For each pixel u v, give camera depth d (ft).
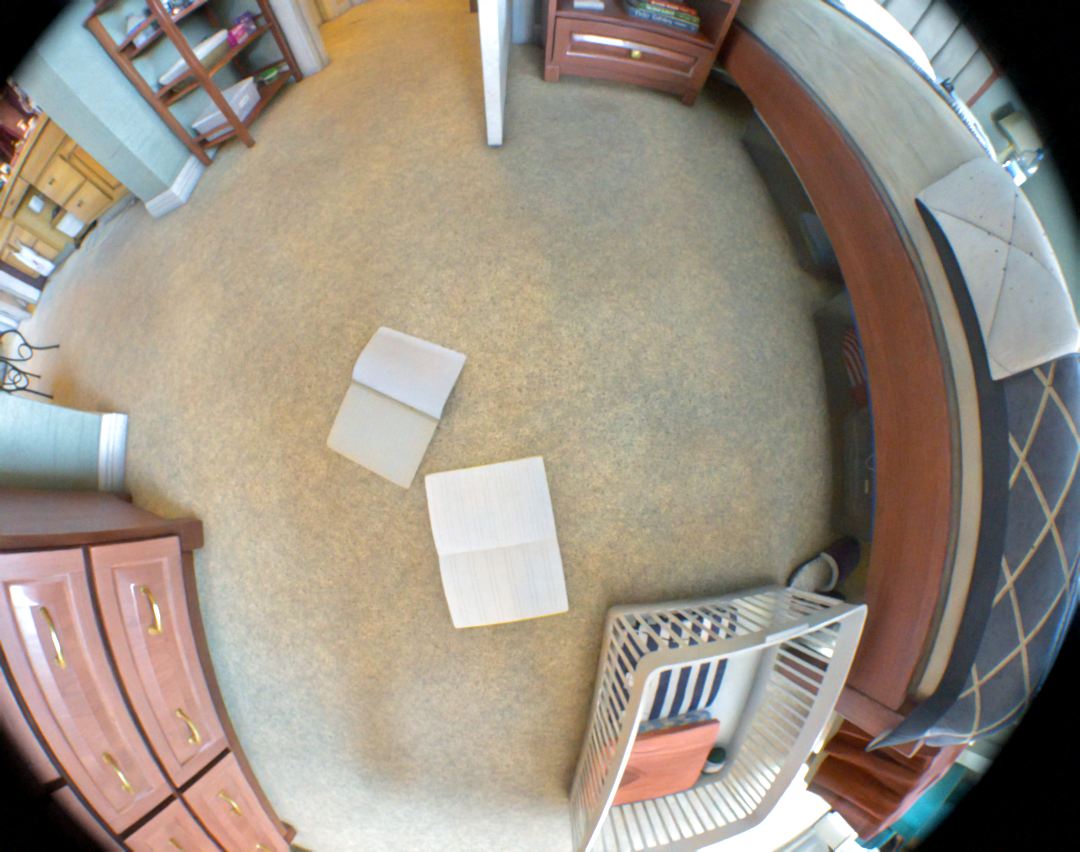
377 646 1.737
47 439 1.004
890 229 0.937
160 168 1.862
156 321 2.158
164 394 2.028
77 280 2.443
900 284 0.970
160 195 2.153
